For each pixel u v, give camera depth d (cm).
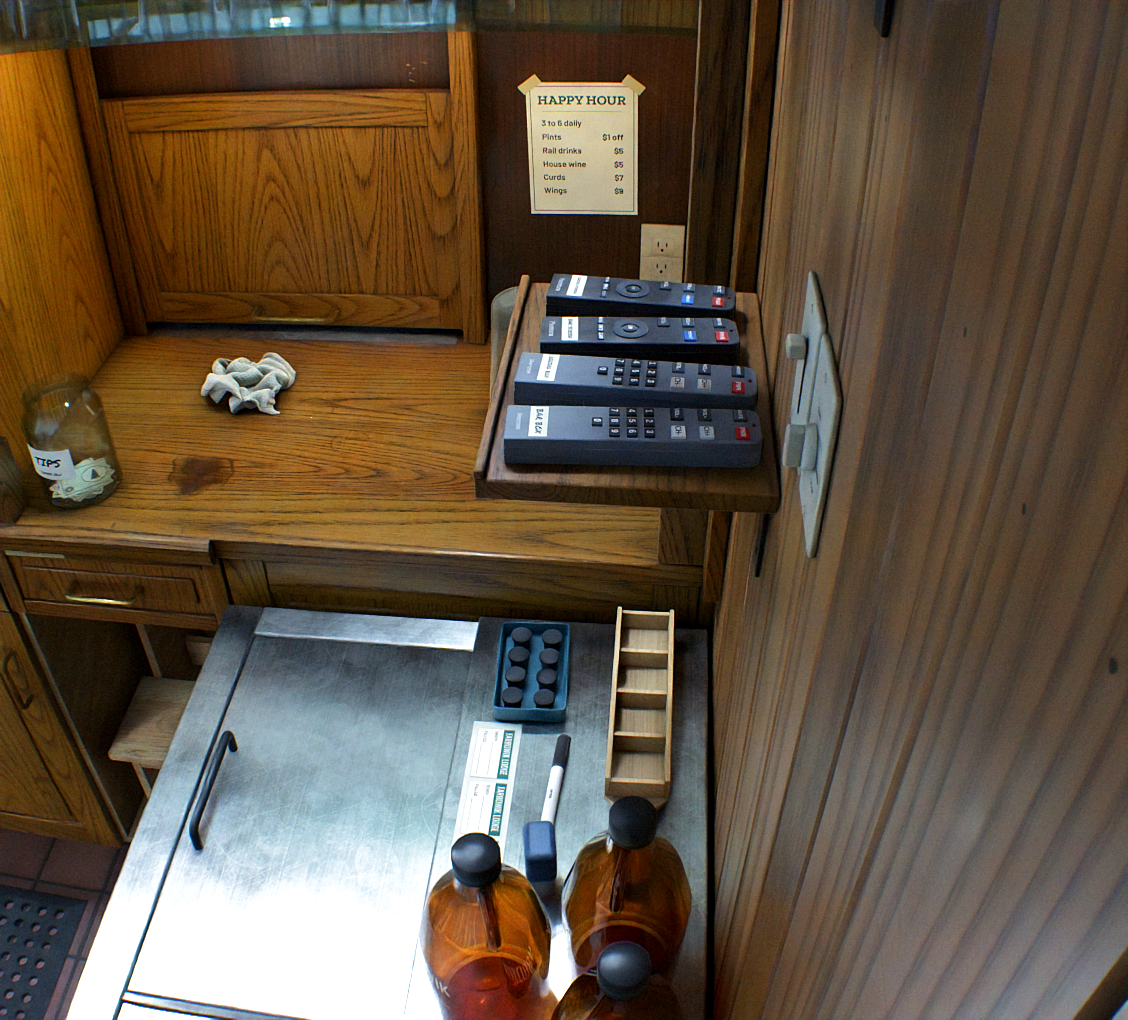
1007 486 31.2
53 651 178.3
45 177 159.2
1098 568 24.1
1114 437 23.6
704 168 112.1
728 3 101.4
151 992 109.1
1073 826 24.2
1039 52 28.4
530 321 104.5
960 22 36.4
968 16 35.3
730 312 102.0
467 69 158.6
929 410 40.8
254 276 185.8
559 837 124.8
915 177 43.7
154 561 152.2
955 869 33.2
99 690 196.0
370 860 123.6
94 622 193.6
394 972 112.5
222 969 111.8
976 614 33.6
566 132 168.5
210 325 192.8
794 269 82.5
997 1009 27.6
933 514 39.5
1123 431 23.1
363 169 172.2
